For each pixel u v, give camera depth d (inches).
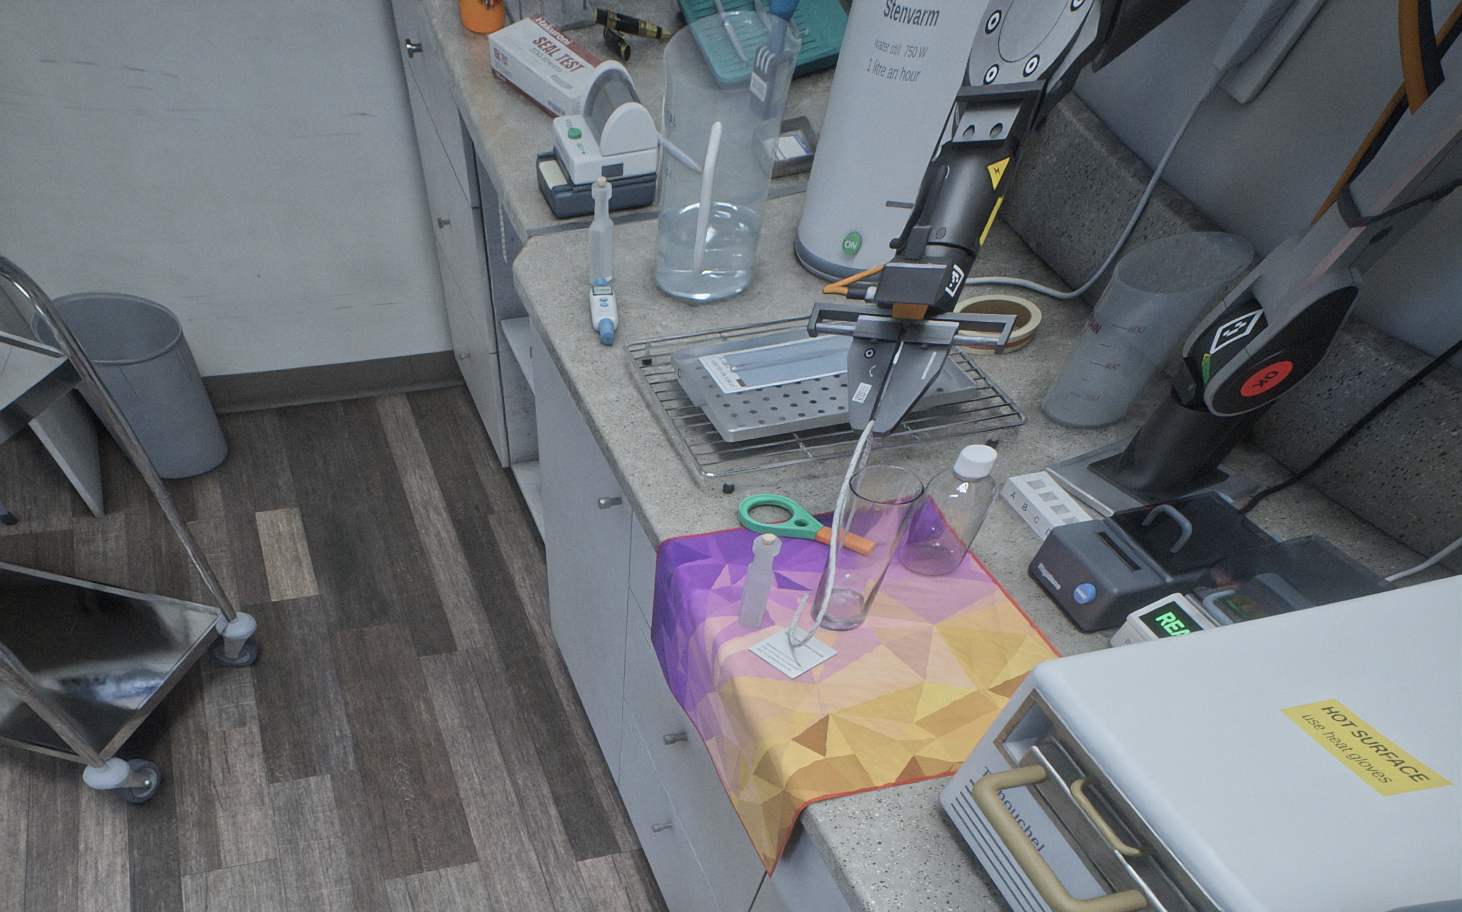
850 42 43.24
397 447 98.95
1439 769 20.39
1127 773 20.61
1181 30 43.77
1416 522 35.47
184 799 72.34
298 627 83.37
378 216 90.14
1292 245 32.83
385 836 70.24
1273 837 19.44
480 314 78.52
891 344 29.03
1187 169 42.86
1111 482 38.04
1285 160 39.83
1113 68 46.18
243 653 79.40
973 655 33.20
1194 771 20.45
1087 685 21.94
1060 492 37.19
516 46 58.29
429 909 66.53
